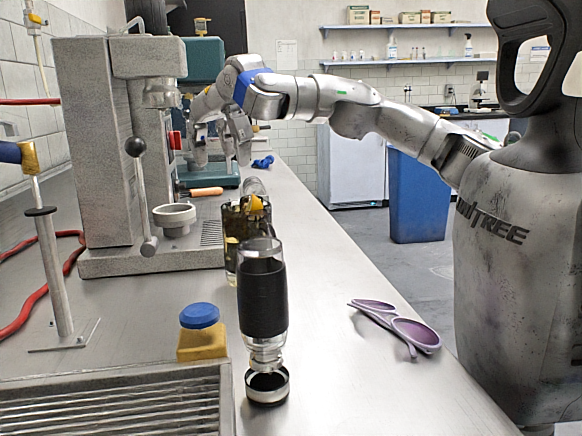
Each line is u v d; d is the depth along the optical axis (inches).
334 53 172.35
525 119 184.76
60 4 58.54
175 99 30.30
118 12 92.96
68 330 22.39
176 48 28.38
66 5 60.87
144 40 27.97
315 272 29.49
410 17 172.29
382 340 21.33
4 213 36.31
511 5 16.08
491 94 192.46
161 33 53.16
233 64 22.81
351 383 18.31
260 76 22.17
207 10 140.99
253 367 17.01
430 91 187.95
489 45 186.29
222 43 51.86
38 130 48.72
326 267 30.25
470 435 15.39
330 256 32.20
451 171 22.98
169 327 23.18
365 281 27.86
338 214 168.29
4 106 41.53
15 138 43.24
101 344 21.81
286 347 21.02
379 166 168.18
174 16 140.03
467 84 189.57
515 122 191.25
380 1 174.72
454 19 181.06
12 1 44.75
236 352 20.76
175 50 28.41
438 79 187.03
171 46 28.30
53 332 22.77
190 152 60.35
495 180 18.35
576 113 16.50
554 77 15.40
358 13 169.75
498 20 17.62
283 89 22.21
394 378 18.53
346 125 24.21
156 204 36.28
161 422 14.24
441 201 131.59
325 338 21.67
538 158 16.90
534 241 15.75
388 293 26.14
